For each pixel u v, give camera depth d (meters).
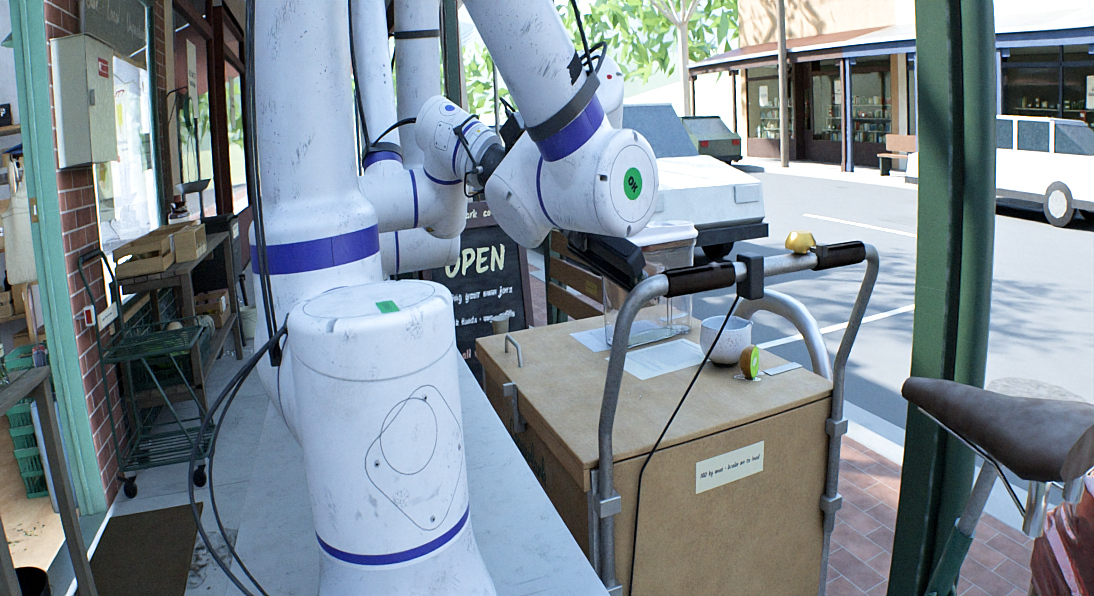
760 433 1.217
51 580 2.035
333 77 0.669
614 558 1.106
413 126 1.593
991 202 1.032
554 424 1.229
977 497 0.661
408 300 0.566
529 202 0.831
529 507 0.873
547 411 1.288
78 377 2.431
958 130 1.072
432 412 0.555
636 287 0.942
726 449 1.190
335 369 0.516
